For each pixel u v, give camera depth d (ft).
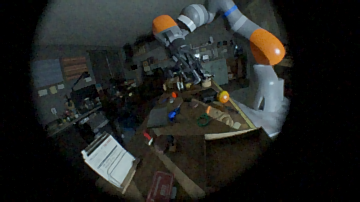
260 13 2.286
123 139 3.526
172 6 4.560
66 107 2.757
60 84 3.024
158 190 0.278
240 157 0.321
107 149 0.489
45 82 2.115
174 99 2.066
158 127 1.181
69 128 2.066
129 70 10.376
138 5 3.676
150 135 0.971
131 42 9.510
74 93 3.401
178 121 1.200
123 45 9.471
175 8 4.866
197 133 0.830
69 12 1.883
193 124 1.018
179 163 0.517
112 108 6.557
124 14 4.030
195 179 0.325
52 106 2.267
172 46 0.860
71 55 3.975
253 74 0.977
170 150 0.662
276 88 0.593
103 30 4.661
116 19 4.181
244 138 0.431
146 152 0.730
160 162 0.571
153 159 0.620
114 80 7.510
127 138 3.593
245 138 0.426
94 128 4.303
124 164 0.496
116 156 0.503
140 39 9.579
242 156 0.318
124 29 5.843
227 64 5.961
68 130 1.985
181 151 0.653
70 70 3.719
